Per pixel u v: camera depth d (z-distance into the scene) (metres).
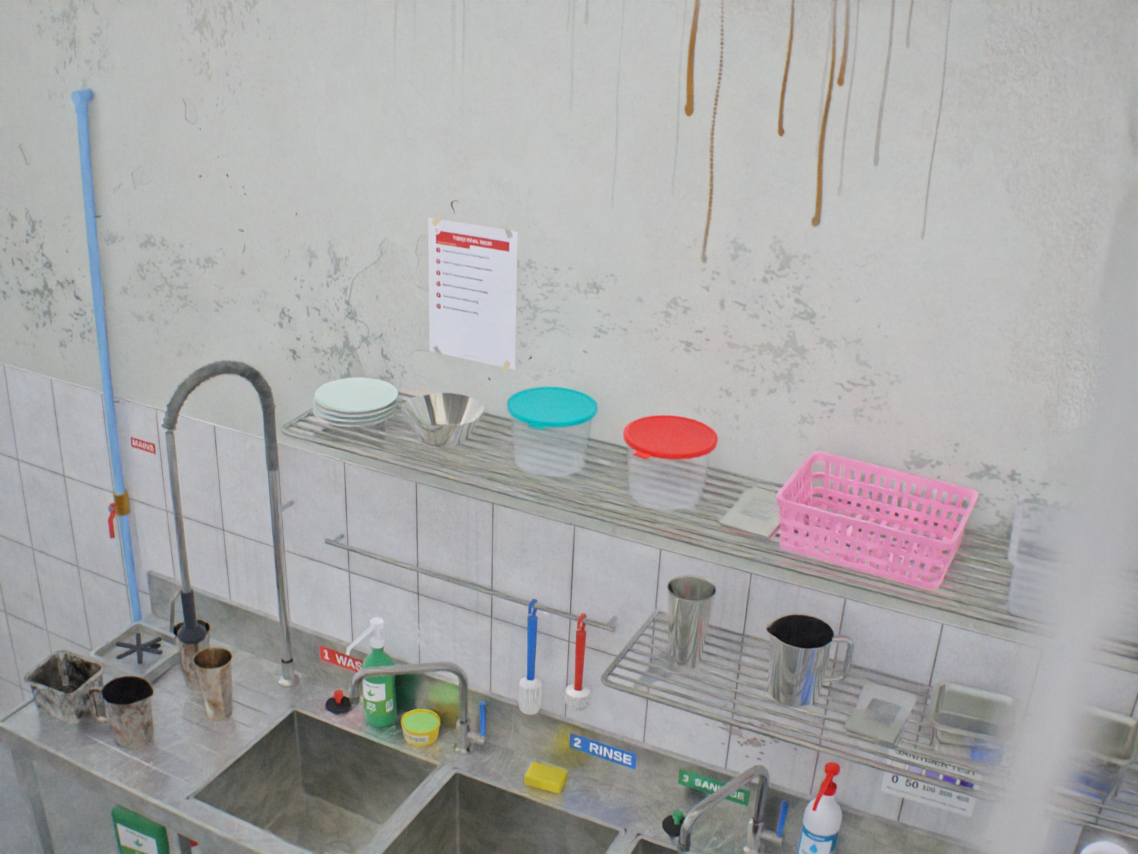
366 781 3.088
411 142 2.550
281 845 2.666
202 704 3.108
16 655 3.927
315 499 3.030
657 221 2.371
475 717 3.027
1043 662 0.087
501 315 2.602
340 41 2.537
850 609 2.479
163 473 3.252
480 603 2.911
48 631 3.783
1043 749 0.089
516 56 2.375
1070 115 1.962
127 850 3.377
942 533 2.256
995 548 2.241
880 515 2.305
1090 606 0.083
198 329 3.012
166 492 3.274
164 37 2.740
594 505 2.330
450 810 2.943
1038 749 0.089
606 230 2.426
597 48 2.295
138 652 3.229
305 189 2.714
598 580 2.733
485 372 2.674
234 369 2.775
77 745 2.924
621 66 2.288
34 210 3.136
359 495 2.959
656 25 2.228
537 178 2.451
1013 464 2.224
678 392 2.484
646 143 2.322
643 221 2.384
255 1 2.595
